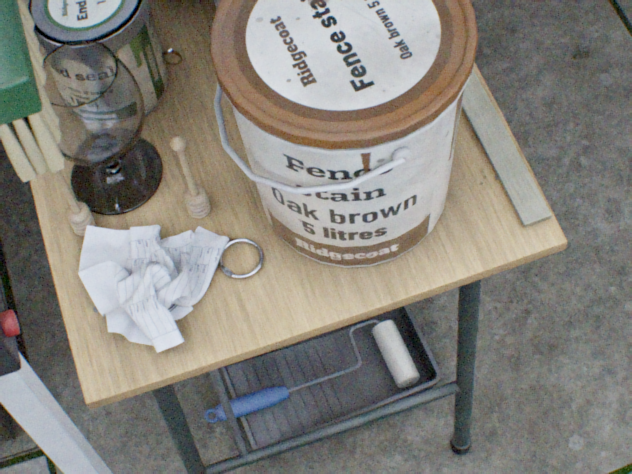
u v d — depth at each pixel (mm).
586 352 1656
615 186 1790
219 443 1627
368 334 1692
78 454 845
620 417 1602
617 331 1668
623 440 1584
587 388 1628
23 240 1814
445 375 1655
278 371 1652
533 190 960
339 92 770
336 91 770
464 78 768
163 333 901
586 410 1611
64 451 831
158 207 984
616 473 1564
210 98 1037
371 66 779
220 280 946
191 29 1079
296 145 767
